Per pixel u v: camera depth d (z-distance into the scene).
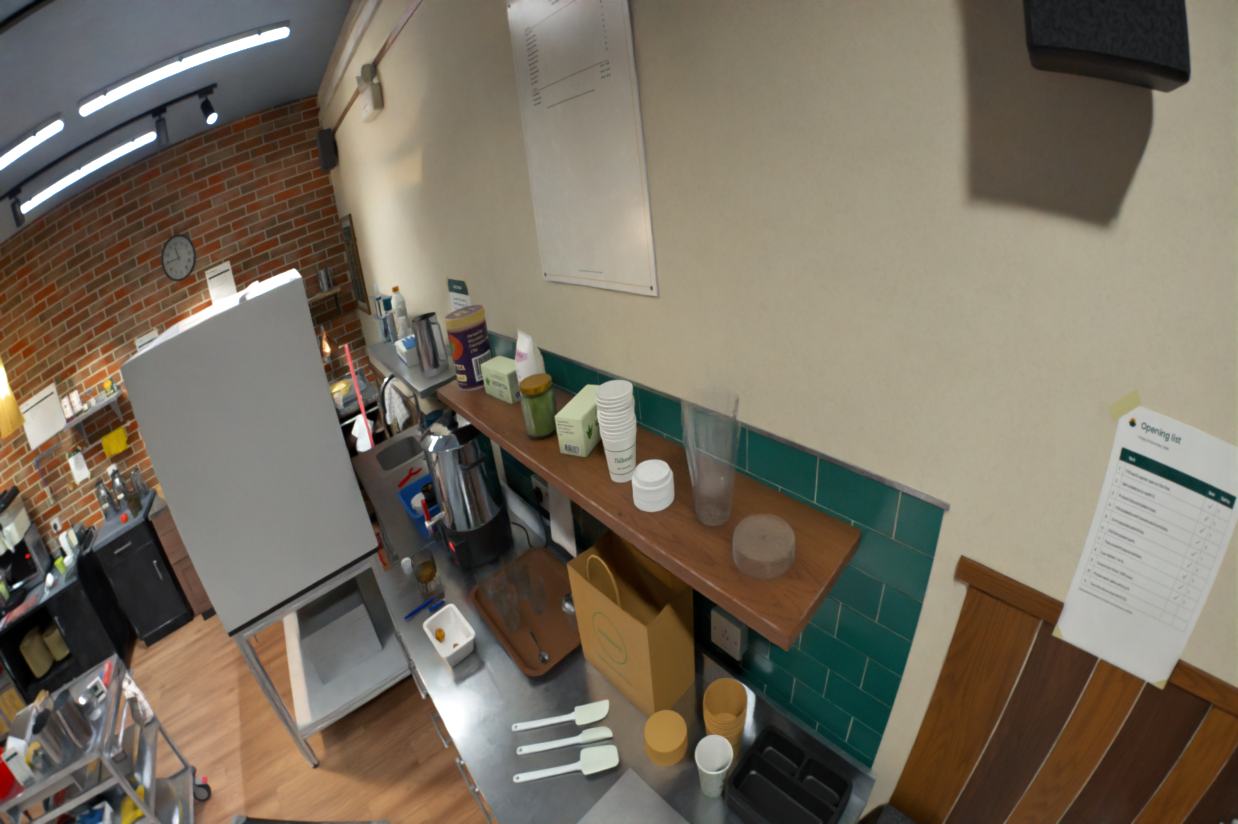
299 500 1.721
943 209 0.474
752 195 0.697
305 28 1.969
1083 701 0.422
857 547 0.711
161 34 1.224
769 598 0.644
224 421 1.472
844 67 0.511
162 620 2.680
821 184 0.600
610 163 0.916
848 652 0.796
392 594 1.589
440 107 1.453
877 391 0.628
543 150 1.076
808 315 0.687
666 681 1.070
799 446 0.769
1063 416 0.410
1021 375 0.447
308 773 1.929
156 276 2.643
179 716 2.143
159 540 2.701
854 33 0.482
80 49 0.886
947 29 0.389
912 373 0.575
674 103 0.751
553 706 1.165
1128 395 0.331
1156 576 0.319
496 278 1.482
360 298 3.509
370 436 3.181
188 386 1.358
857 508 0.707
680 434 1.010
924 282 0.525
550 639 1.348
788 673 0.949
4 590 1.726
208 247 2.889
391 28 1.612
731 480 0.888
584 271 1.098
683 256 0.853
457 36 1.231
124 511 2.601
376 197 2.395
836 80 0.527
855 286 0.609
